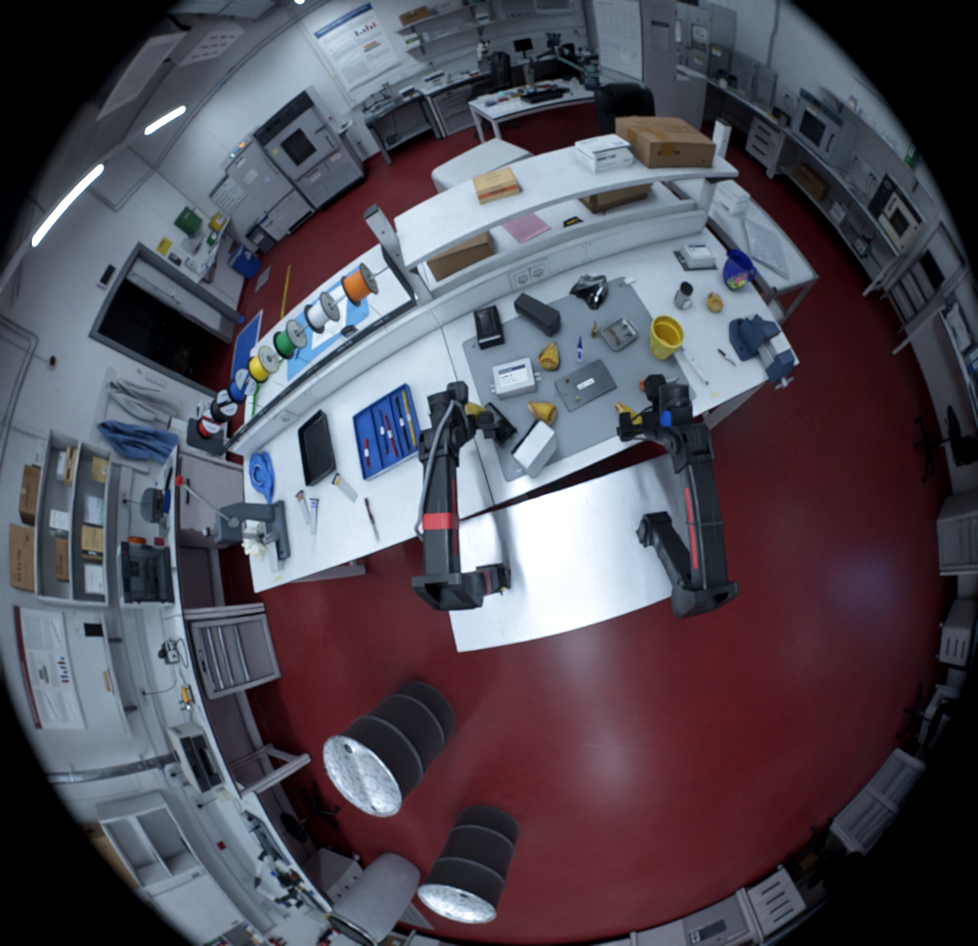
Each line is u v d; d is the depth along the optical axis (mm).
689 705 1187
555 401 831
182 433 845
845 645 801
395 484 922
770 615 1135
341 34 1149
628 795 1130
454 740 1515
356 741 954
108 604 811
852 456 1038
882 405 906
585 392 804
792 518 1193
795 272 678
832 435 1136
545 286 914
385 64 1855
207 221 2555
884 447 876
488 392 892
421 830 1380
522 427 843
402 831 1405
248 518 908
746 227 760
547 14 1337
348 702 1751
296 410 1073
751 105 948
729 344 707
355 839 1452
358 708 1722
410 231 672
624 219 796
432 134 3045
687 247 745
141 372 1662
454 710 1561
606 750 1266
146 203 1244
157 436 1828
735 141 1696
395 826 1429
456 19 1390
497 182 571
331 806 1586
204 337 3884
